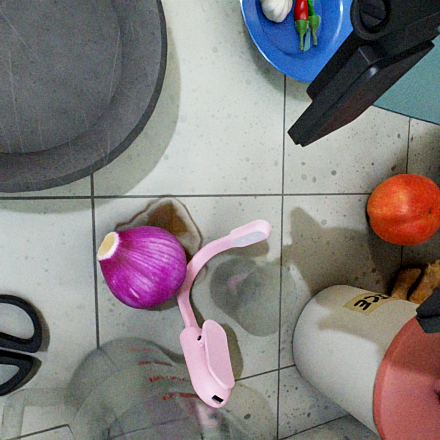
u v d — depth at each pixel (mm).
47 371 328
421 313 118
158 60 288
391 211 425
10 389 304
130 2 290
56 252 321
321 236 451
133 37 298
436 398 356
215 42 365
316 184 439
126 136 283
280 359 443
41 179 261
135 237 305
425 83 501
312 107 113
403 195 419
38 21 278
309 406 472
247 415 430
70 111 294
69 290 329
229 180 388
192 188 370
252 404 431
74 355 336
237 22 373
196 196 373
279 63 366
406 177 433
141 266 296
